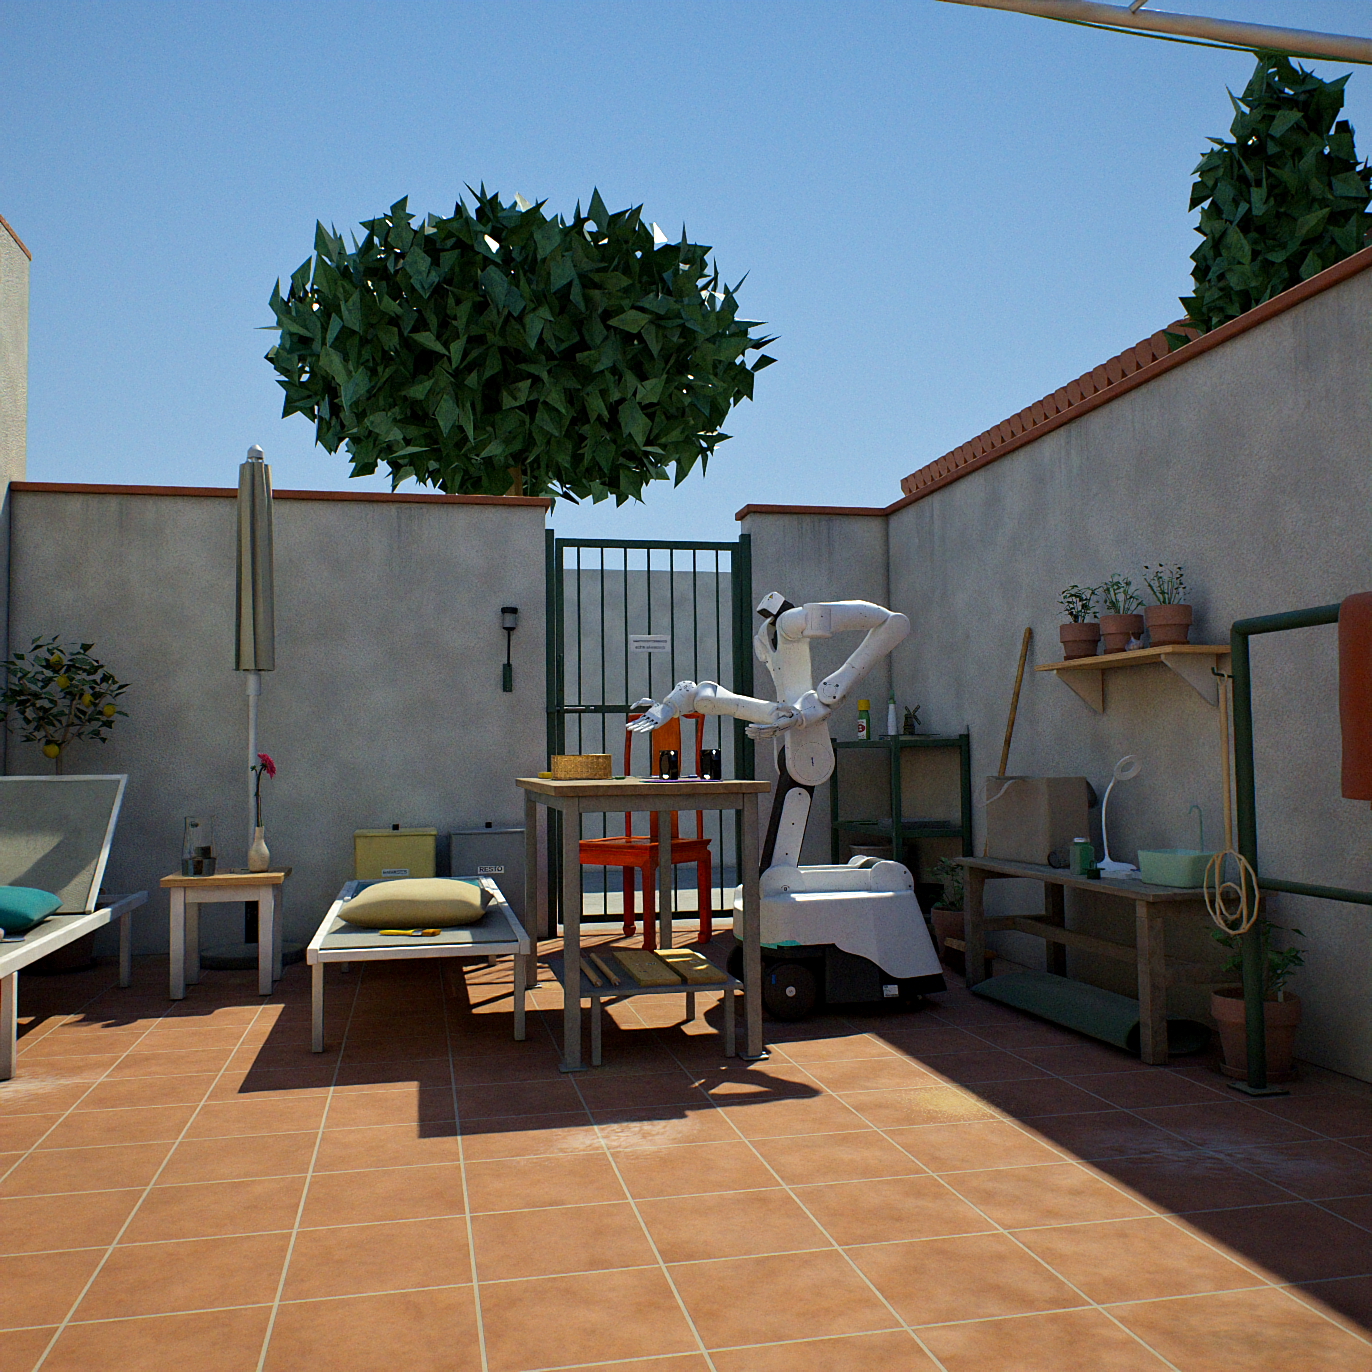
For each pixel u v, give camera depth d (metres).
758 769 5.939
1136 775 4.023
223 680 5.461
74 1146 2.671
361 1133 2.737
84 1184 2.429
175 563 5.449
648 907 5.104
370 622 5.606
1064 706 4.470
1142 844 3.990
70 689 4.879
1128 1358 1.680
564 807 3.294
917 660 5.782
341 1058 3.428
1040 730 4.642
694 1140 2.657
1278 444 3.359
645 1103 2.945
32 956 3.417
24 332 5.516
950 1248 2.060
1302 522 3.268
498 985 4.500
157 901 5.351
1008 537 4.892
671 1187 2.369
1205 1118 2.767
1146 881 3.450
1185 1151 2.542
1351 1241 2.068
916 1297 1.877
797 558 6.043
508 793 5.688
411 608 5.647
